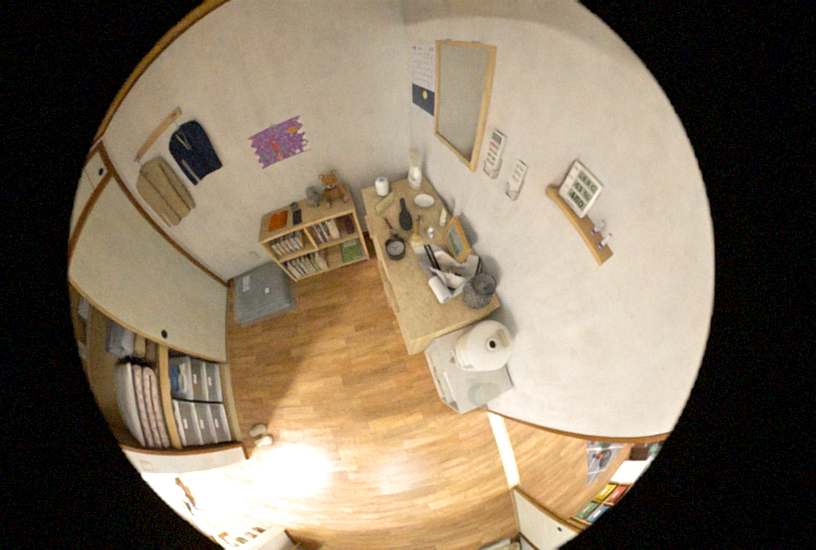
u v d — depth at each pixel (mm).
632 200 170
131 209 537
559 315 478
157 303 810
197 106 512
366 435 1204
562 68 163
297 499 813
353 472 1028
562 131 282
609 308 282
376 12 446
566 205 323
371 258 1957
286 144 1048
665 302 105
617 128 133
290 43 495
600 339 310
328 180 1233
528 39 172
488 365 637
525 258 603
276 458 1044
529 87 292
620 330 241
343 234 1626
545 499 525
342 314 1706
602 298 305
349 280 1860
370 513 783
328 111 965
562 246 423
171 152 583
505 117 440
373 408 1315
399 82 906
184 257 1250
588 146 232
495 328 698
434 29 420
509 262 704
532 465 847
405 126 1203
